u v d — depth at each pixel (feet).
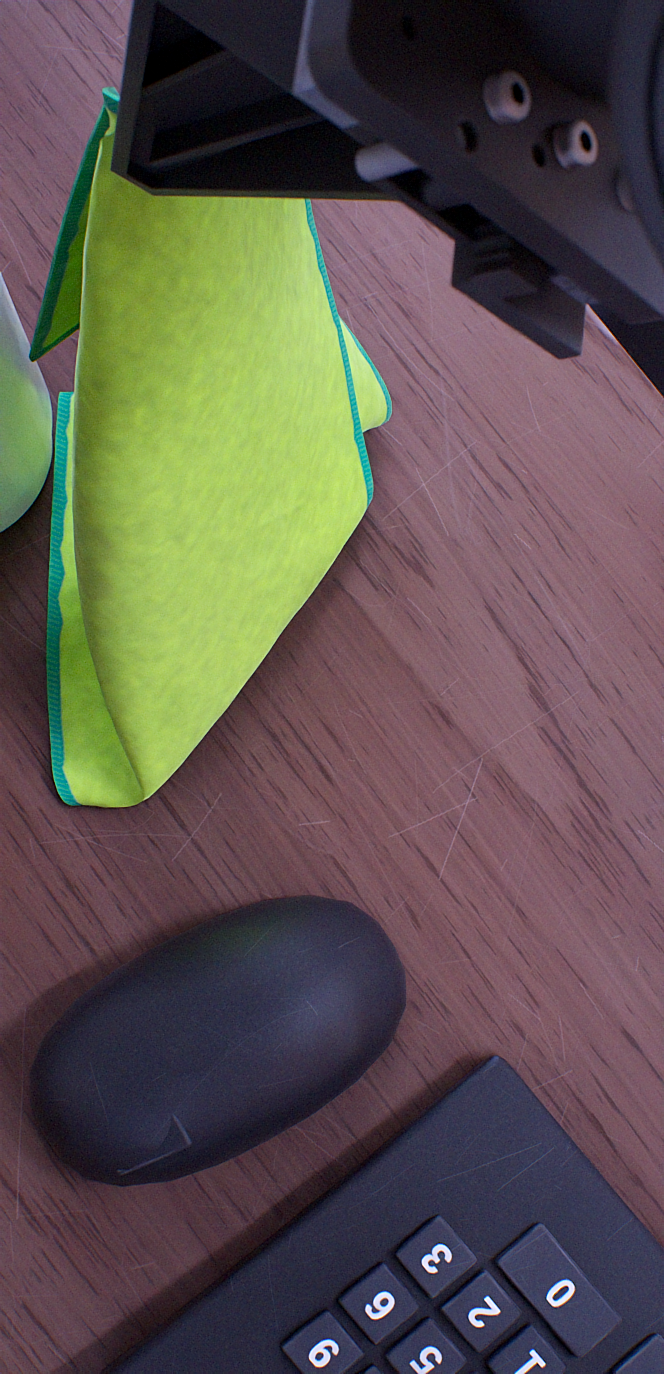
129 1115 1.395
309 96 0.627
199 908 1.543
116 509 1.258
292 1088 1.416
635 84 0.398
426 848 1.557
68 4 1.704
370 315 1.647
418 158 0.642
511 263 0.719
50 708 1.567
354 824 1.559
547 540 1.611
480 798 1.566
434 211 0.711
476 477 1.620
